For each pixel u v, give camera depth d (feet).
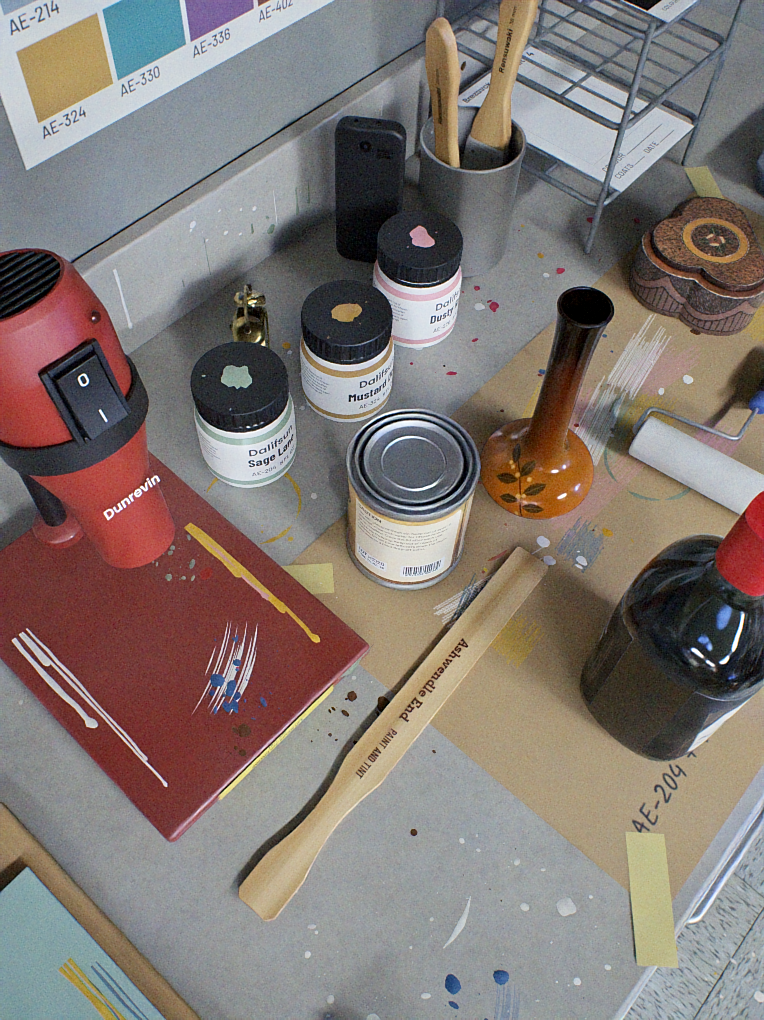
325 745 1.921
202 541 2.111
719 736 1.953
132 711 1.894
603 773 1.904
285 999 1.670
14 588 2.035
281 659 1.964
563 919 1.755
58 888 1.718
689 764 1.919
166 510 1.555
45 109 1.895
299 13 2.278
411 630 2.063
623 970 1.711
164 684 1.927
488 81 2.860
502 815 1.855
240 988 1.677
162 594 2.038
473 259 2.603
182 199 2.319
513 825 1.845
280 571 2.076
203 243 2.427
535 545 2.190
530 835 1.836
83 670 1.938
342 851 1.809
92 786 1.863
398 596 2.108
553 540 2.199
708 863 1.817
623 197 2.870
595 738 1.943
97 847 1.800
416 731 1.929
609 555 2.181
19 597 2.024
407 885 1.779
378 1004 1.670
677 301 2.548
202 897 1.757
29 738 1.911
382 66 2.660
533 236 2.764
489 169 2.531
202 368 2.072
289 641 1.986
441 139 2.315
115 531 1.476
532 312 2.598
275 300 2.594
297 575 2.128
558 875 1.797
